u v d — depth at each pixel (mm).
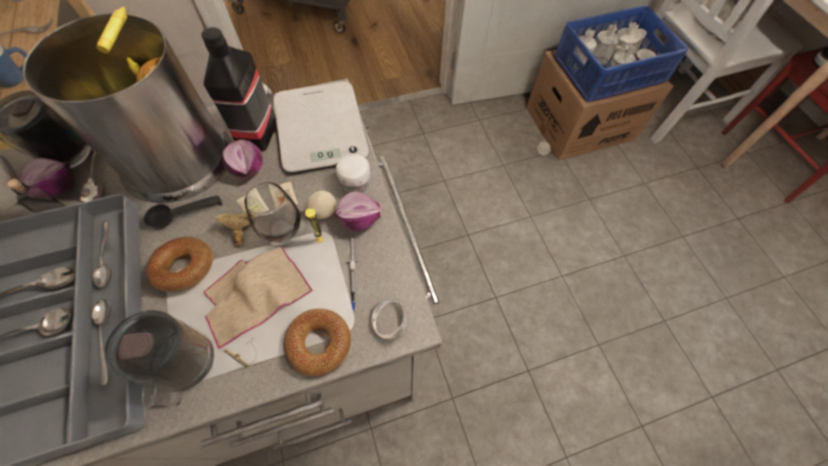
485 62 1958
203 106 751
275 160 836
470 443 1416
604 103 1725
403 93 2184
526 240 1794
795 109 2225
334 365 628
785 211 1911
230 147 781
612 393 1509
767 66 2041
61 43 653
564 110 1840
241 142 800
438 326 1604
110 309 670
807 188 1839
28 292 687
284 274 710
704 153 2059
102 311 674
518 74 2075
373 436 1417
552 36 1921
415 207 1854
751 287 1725
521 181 1941
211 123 775
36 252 721
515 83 2124
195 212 773
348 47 2338
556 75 1825
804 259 1796
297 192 802
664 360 1571
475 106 2157
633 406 1490
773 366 1574
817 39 2082
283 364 650
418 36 2403
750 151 2075
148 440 595
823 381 1554
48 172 756
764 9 1467
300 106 882
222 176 813
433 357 1548
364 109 2120
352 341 671
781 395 1525
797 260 1793
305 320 646
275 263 719
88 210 741
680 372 1552
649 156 2038
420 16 2489
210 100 1739
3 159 757
